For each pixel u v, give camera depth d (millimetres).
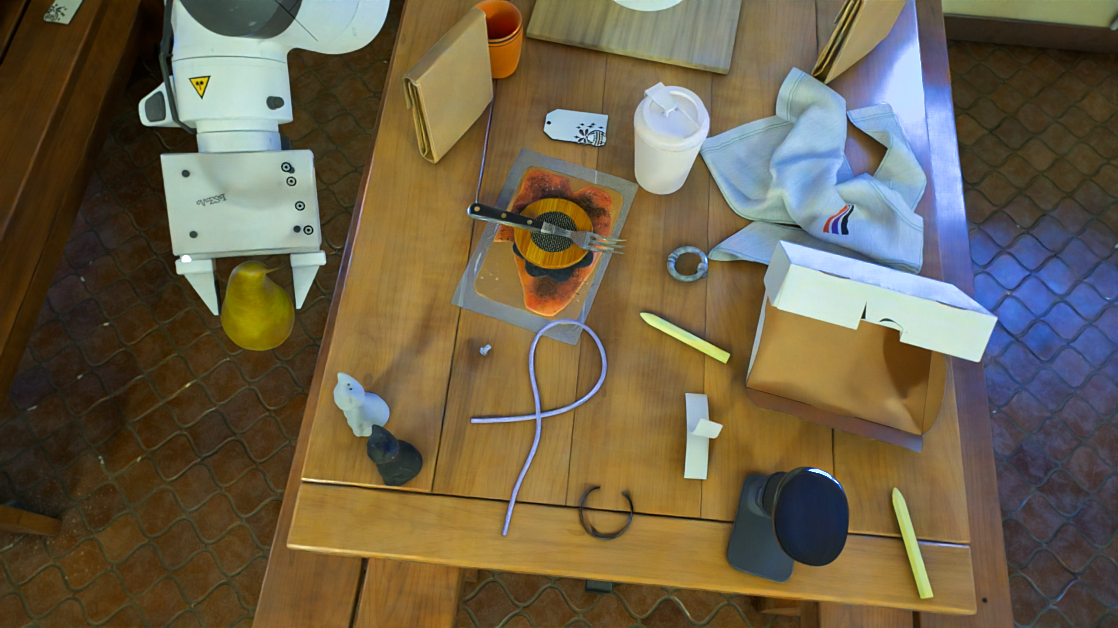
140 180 1912
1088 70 2105
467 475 906
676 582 867
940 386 921
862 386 957
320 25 577
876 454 926
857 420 934
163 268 1823
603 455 919
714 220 1043
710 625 1550
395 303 988
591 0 1170
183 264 662
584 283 1002
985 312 838
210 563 1575
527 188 1051
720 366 964
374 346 965
